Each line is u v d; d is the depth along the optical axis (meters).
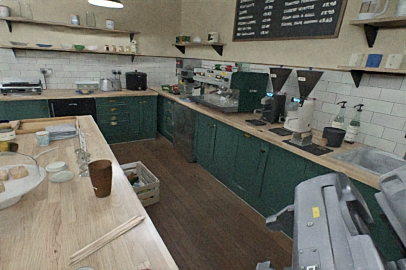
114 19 3.443
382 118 1.651
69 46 3.115
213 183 2.633
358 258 0.181
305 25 2.049
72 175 1.062
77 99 3.003
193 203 2.252
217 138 2.489
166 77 4.194
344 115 1.871
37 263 0.629
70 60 3.317
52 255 0.656
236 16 2.782
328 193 0.281
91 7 3.241
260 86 2.396
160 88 4.025
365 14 1.500
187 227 1.931
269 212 1.951
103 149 1.384
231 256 1.674
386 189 0.200
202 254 1.676
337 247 0.204
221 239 1.826
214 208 2.196
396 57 1.405
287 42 2.242
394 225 0.188
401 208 0.180
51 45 3.016
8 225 0.755
